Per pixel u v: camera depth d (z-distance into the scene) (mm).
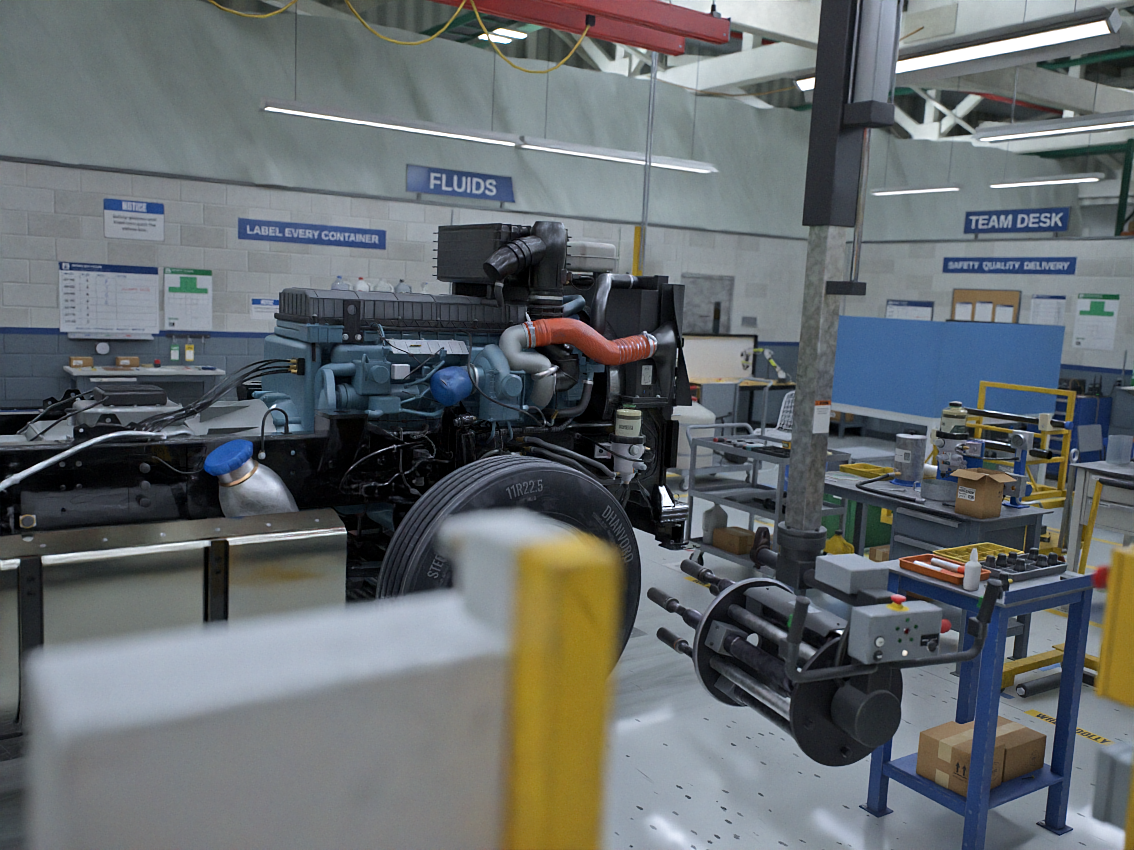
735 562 6221
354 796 622
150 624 3017
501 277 4206
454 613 729
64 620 2884
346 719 611
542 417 4315
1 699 2835
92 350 8960
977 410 7181
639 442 4490
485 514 3518
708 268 12809
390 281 10427
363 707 617
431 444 4112
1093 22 5946
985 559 3542
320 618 705
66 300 8778
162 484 3613
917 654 2761
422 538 3452
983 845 3295
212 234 9383
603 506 3808
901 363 9129
